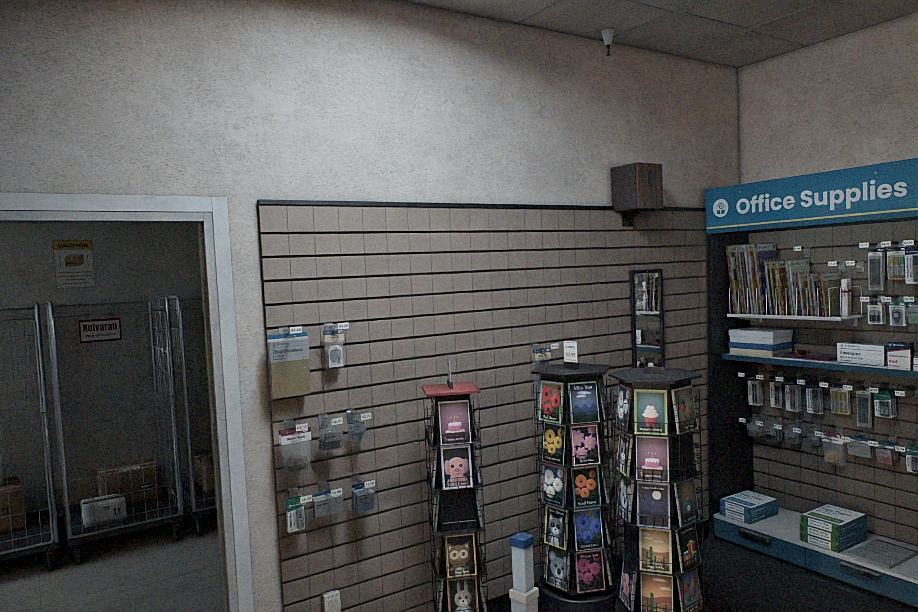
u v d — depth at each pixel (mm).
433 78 3195
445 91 3233
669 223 4083
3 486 4512
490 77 3372
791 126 4159
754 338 4171
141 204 2522
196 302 5490
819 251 4046
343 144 2958
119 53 2477
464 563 2868
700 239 4242
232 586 2740
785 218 3796
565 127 3646
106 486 4807
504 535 3463
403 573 3148
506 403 3465
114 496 4712
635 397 2751
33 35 2333
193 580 4053
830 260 3995
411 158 3142
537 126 3541
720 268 4286
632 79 3912
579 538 3000
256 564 2795
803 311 3909
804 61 4064
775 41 3922
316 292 2886
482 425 3372
